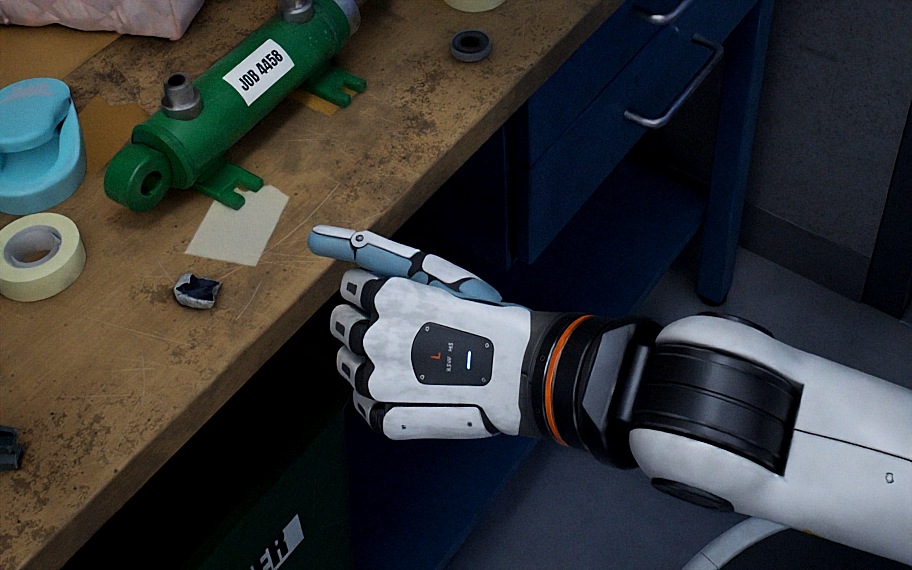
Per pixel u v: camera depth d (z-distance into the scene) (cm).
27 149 80.6
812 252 183.8
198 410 71.2
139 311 75.1
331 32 88.5
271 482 103.1
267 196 82.4
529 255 113.8
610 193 177.0
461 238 117.0
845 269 181.7
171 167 79.5
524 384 59.3
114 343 73.3
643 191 177.3
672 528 156.5
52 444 68.1
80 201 82.1
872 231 174.9
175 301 75.7
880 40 156.6
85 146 86.0
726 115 160.6
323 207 81.7
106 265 77.9
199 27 96.2
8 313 75.0
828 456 51.9
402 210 83.4
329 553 120.7
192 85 82.2
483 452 145.0
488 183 109.6
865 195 172.0
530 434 59.4
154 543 121.5
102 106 89.2
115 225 80.4
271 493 105.0
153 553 121.6
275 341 75.6
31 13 93.8
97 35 95.4
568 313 59.4
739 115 159.2
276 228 80.2
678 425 51.9
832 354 177.0
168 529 136.9
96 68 92.5
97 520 66.7
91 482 66.3
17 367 72.0
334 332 65.6
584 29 98.3
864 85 161.9
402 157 85.3
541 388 56.7
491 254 115.4
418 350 60.7
